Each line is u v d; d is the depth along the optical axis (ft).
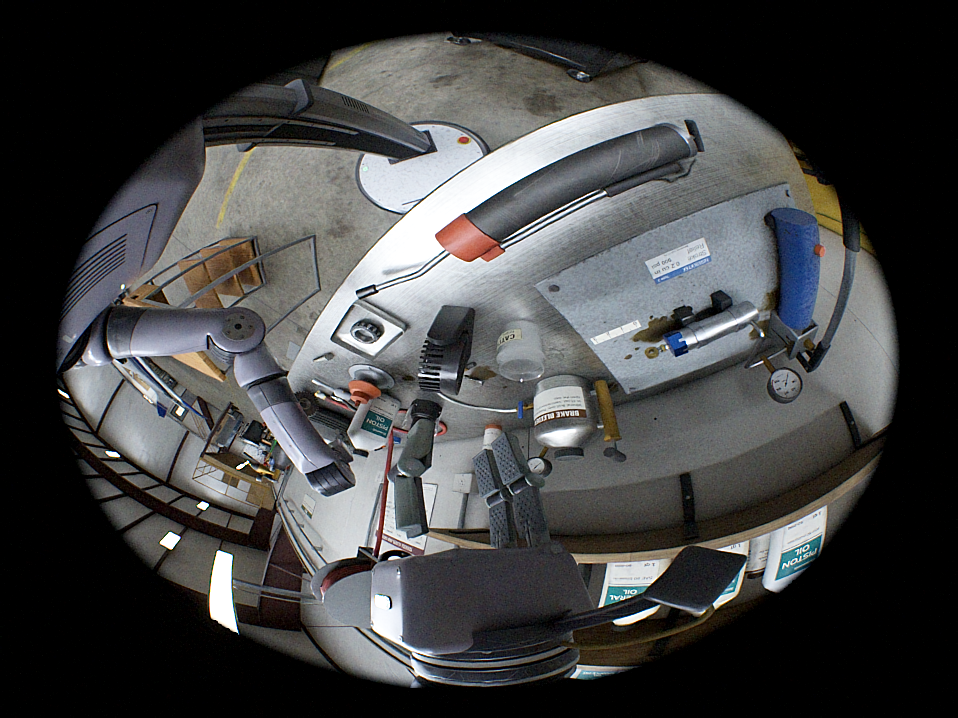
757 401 0.951
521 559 0.200
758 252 0.503
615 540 0.851
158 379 7.560
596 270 0.884
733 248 0.564
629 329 1.136
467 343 1.263
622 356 1.325
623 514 1.181
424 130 1.267
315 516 4.295
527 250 0.878
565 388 1.476
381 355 1.602
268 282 4.198
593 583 0.779
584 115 0.277
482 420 2.381
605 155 0.357
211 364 1.997
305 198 2.514
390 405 2.075
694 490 0.948
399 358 1.610
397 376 1.812
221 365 8.881
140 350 0.295
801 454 0.410
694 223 0.554
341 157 1.898
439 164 1.746
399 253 0.935
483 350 1.454
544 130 0.386
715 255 0.640
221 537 7.942
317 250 3.558
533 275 0.982
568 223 0.741
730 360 1.218
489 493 0.455
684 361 1.281
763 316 0.794
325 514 4.012
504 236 0.712
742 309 0.669
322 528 3.632
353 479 0.967
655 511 1.035
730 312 0.717
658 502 1.076
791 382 0.569
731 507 0.632
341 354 1.645
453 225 0.680
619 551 0.593
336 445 1.241
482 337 1.359
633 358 1.327
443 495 2.477
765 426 0.799
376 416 1.905
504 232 0.684
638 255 0.775
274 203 2.446
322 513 4.148
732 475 0.801
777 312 0.686
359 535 2.738
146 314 0.298
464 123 1.511
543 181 0.492
